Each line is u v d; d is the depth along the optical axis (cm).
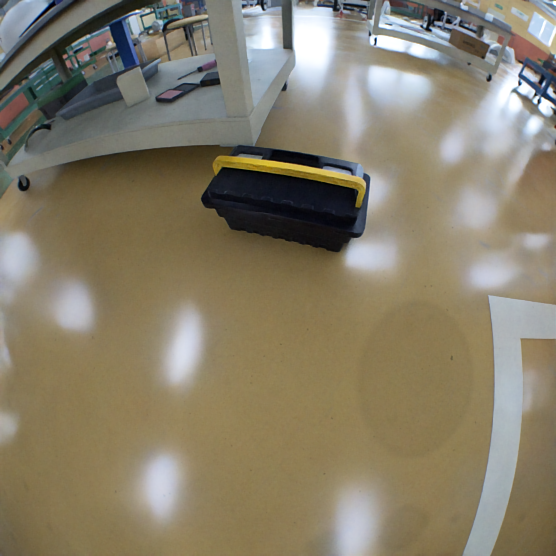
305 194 51.4
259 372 51.7
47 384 46.0
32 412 40.6
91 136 61.9
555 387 43.1
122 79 58.0
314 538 33.2
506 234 68.4
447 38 333.3
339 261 63.7
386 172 79.5
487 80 165.7
